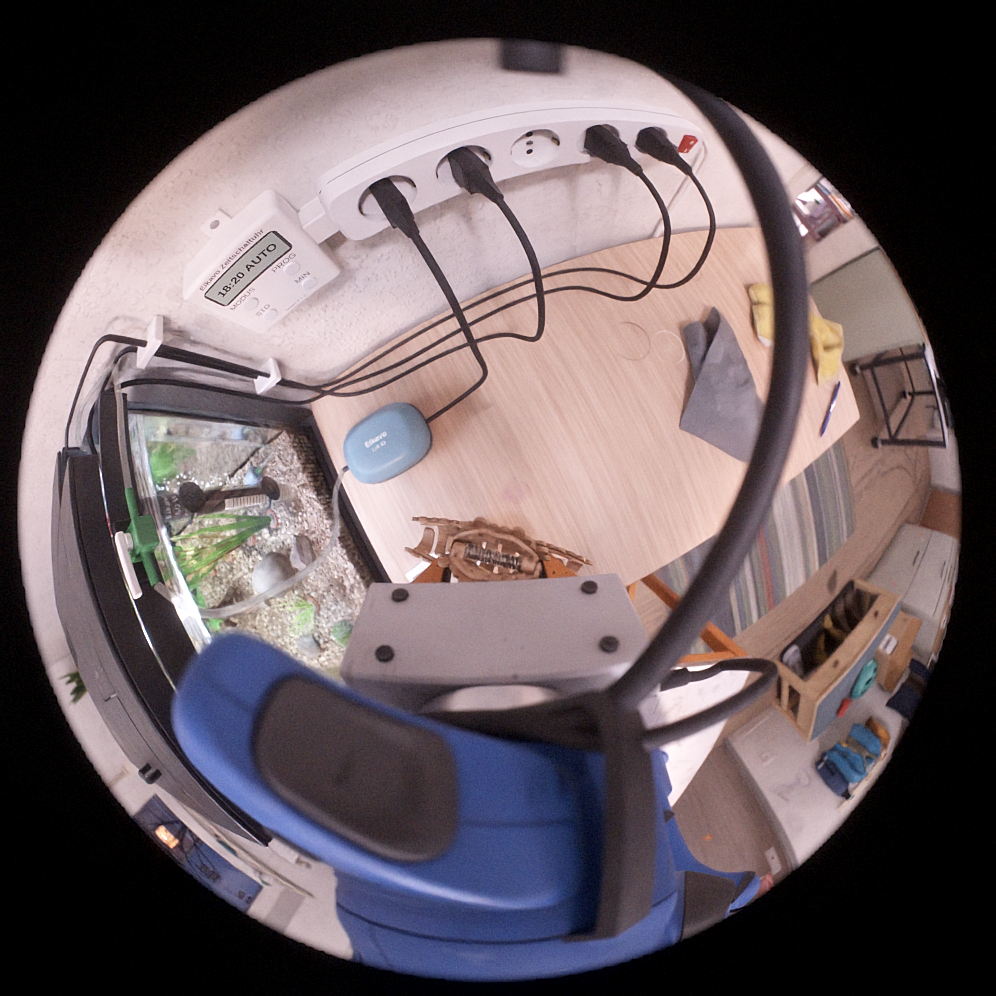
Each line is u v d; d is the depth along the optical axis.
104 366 0.099
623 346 0.342
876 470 0.923
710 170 0.162
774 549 1.056
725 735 1.174
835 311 0.706
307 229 0.132
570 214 0.255
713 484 0.350
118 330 0.090
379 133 0.093
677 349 0.335
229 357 0.228
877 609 0.716
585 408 0.356
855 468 0.954
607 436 0.357
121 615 0.087
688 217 0.283
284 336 0.258
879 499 0.937
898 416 0.822
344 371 0.400
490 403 0.364
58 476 0.070
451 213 0.207
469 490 0.377
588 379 0.351
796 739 0.809
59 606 0.111
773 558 1.060
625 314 0.337
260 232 0.105
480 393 0.364
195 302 0.116
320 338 0.300
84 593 0.070
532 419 0.362
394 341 0.364
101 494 0.092
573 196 0.222
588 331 0.344
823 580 1.041
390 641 0.098
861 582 0.946
